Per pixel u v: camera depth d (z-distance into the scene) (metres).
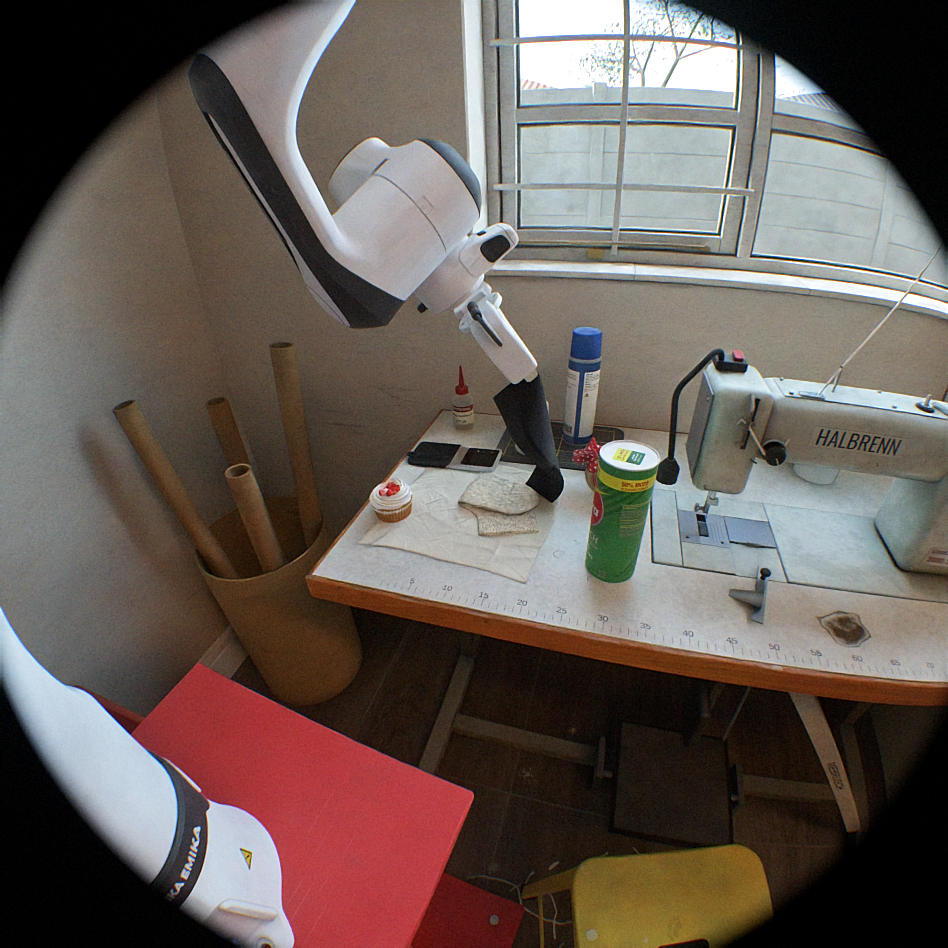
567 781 1.054
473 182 0.374
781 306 0.742
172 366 1.015
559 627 0.532
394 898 0.301
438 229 0.374
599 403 0.941
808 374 0.789
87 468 0.845
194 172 0.881
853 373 0.762
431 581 0.599
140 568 0.996
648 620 0.534
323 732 0.413
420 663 1.347
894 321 0.691
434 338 0.962
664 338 0.833
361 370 1.057
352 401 1.115
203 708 0.431
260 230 0.924
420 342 0.976
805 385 0.541
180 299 1.003
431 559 0.633
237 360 1.142
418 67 0.682
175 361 1.021
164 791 0.227
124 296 0.865
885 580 0.555
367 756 0.395
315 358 1.073
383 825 0.346
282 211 0.293
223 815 0.296
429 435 0.937
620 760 0.961
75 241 0.730
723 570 0.592
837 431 0.502
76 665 0.844
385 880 0.312
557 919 0.813
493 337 0.461
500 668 1.325
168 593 1.082
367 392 1.087
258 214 0.904
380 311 0.390
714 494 0.625
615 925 0.490
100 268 0.798
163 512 1.045
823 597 0.544
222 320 1.084
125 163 0.783
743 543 0.636
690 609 0.544
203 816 0.253
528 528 0.669
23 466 0.713
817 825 0.898
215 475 1.195
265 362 1.121
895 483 0.593
